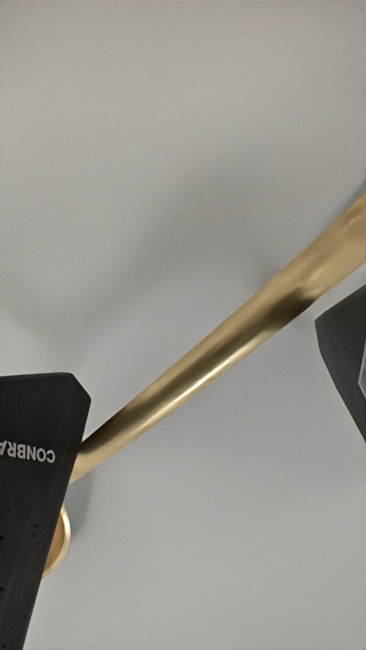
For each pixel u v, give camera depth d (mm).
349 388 70
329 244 77
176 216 102
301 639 113
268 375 102
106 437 86
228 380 105
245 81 91
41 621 146
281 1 84
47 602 142
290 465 105
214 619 121
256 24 87
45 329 118
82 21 99
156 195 102
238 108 93
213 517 114
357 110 85
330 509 103
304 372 100
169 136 99
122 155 103
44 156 109
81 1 98
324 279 77
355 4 79
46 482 75
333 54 84
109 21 97
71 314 115
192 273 103
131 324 110
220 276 102
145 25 94
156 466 116
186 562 119
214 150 96
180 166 99
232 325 80
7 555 58
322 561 107
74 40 100
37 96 107
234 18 88
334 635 110
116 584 129
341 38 82
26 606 57
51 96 105
